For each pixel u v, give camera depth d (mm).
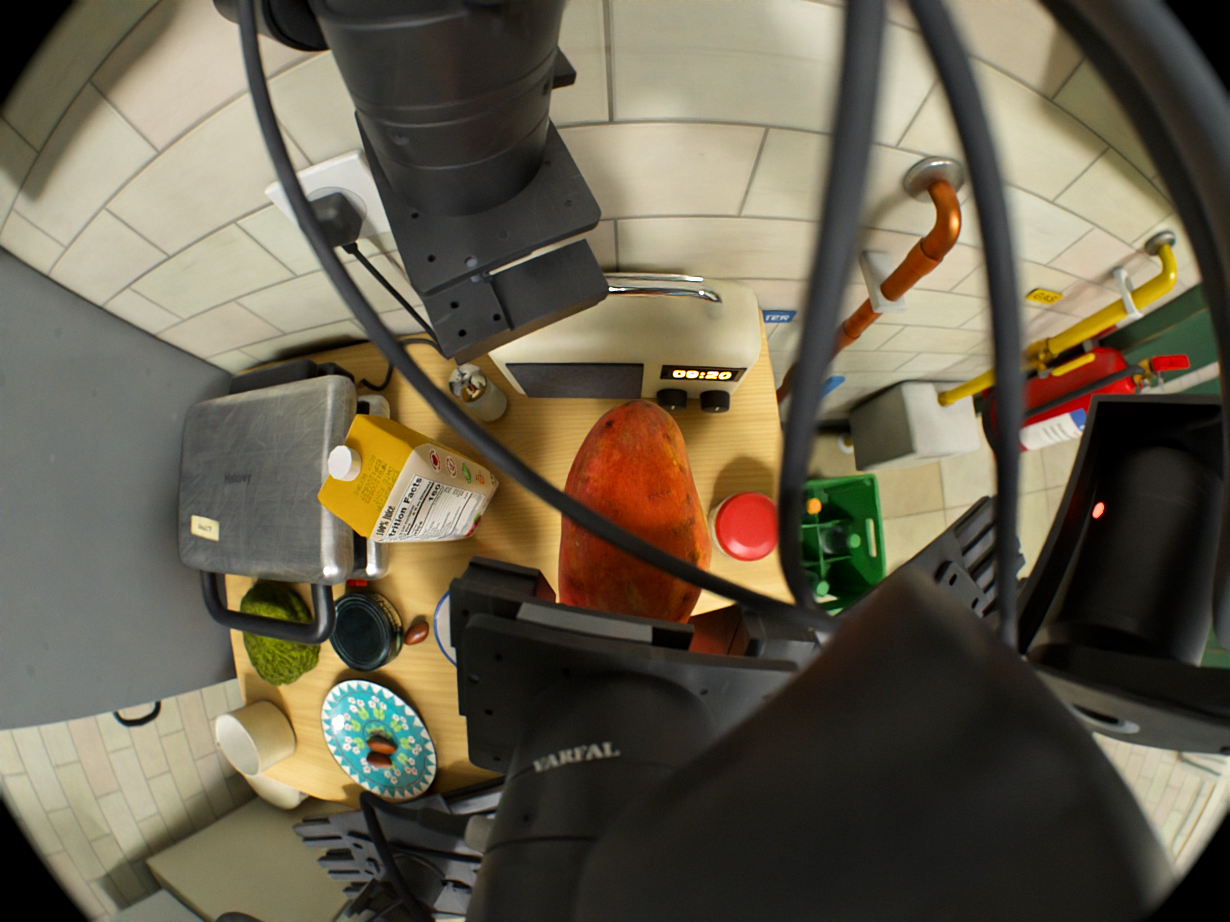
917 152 220
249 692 395
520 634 115
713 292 292
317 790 371
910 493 1163
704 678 115
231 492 326
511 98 88
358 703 389
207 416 341
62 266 139
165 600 322
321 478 327
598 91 197
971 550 374
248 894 331
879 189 268
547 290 165
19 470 118
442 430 449
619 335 321
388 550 411
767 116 214
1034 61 100
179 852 315
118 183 122
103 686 181
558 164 144
